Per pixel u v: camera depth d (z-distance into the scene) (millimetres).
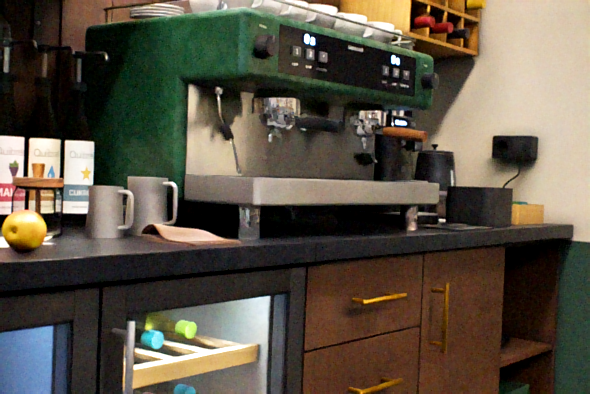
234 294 1510
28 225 1236
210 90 1770
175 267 1367
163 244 1464
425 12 2641
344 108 2059
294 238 1709
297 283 1649
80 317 1250
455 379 2178
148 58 1767
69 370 1244
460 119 2967
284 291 1619
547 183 2773
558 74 2752
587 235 2692
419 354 2033
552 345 2740
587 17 2695
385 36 2111
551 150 2765
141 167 1779
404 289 1961
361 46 1901
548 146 2772
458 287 2167
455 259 2148
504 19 2868
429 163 2795
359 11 2658
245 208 1653
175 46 1718
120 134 1820
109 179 1842
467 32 2744
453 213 2419
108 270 1261
